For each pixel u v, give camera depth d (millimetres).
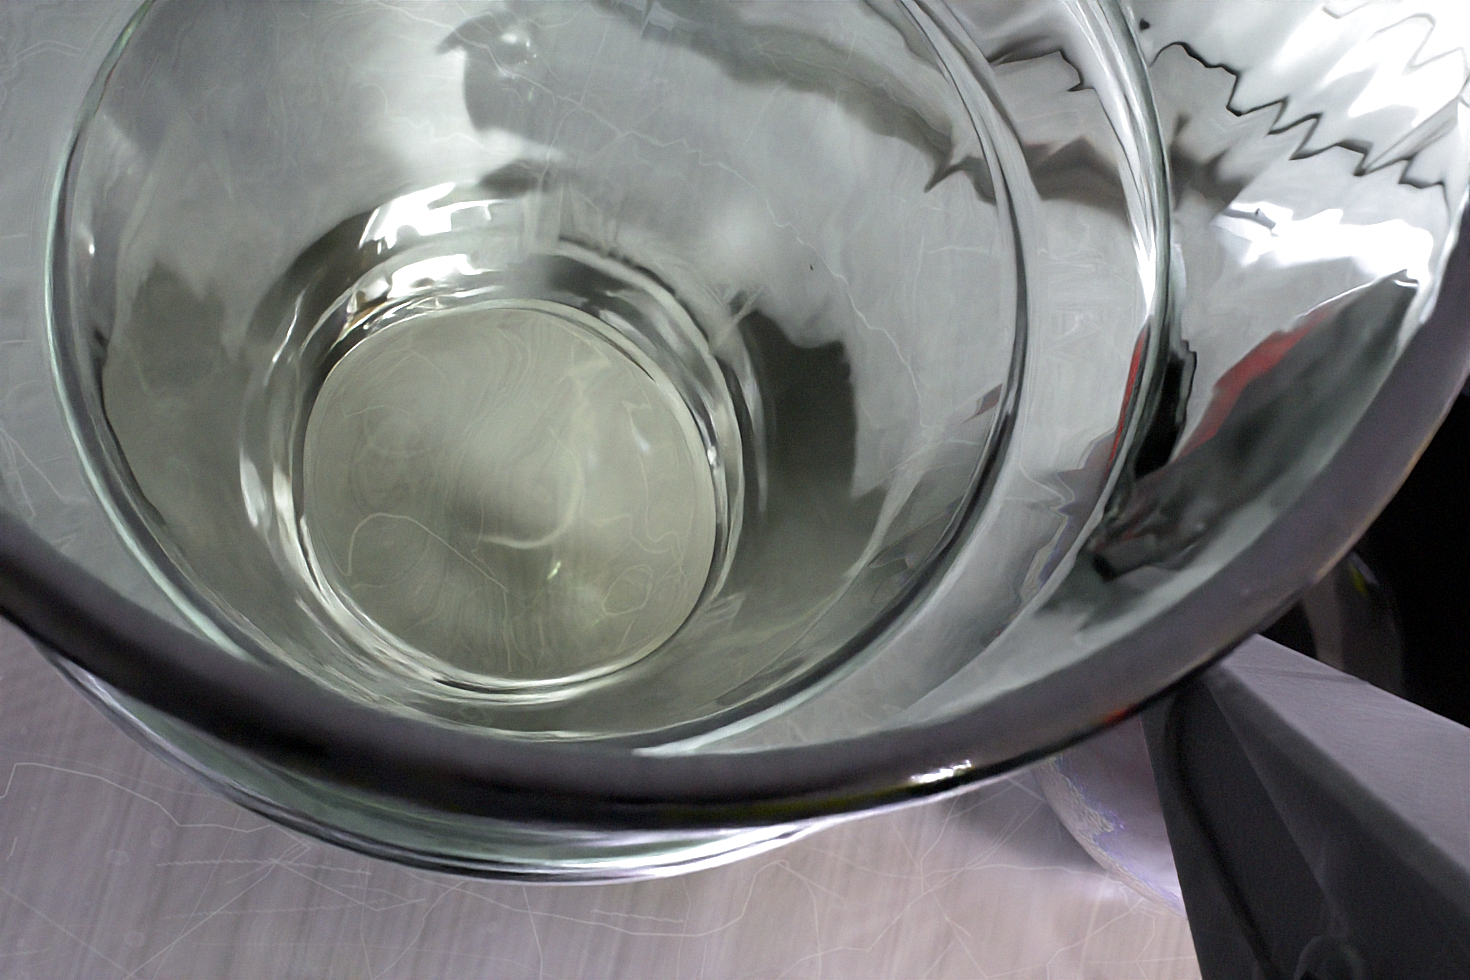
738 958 256
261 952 244
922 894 263
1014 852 267
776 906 259
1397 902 73
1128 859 222
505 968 250
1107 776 212
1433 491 257
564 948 252
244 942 244
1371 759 83
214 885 244
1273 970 85
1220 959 89
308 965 245
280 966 244
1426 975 71
